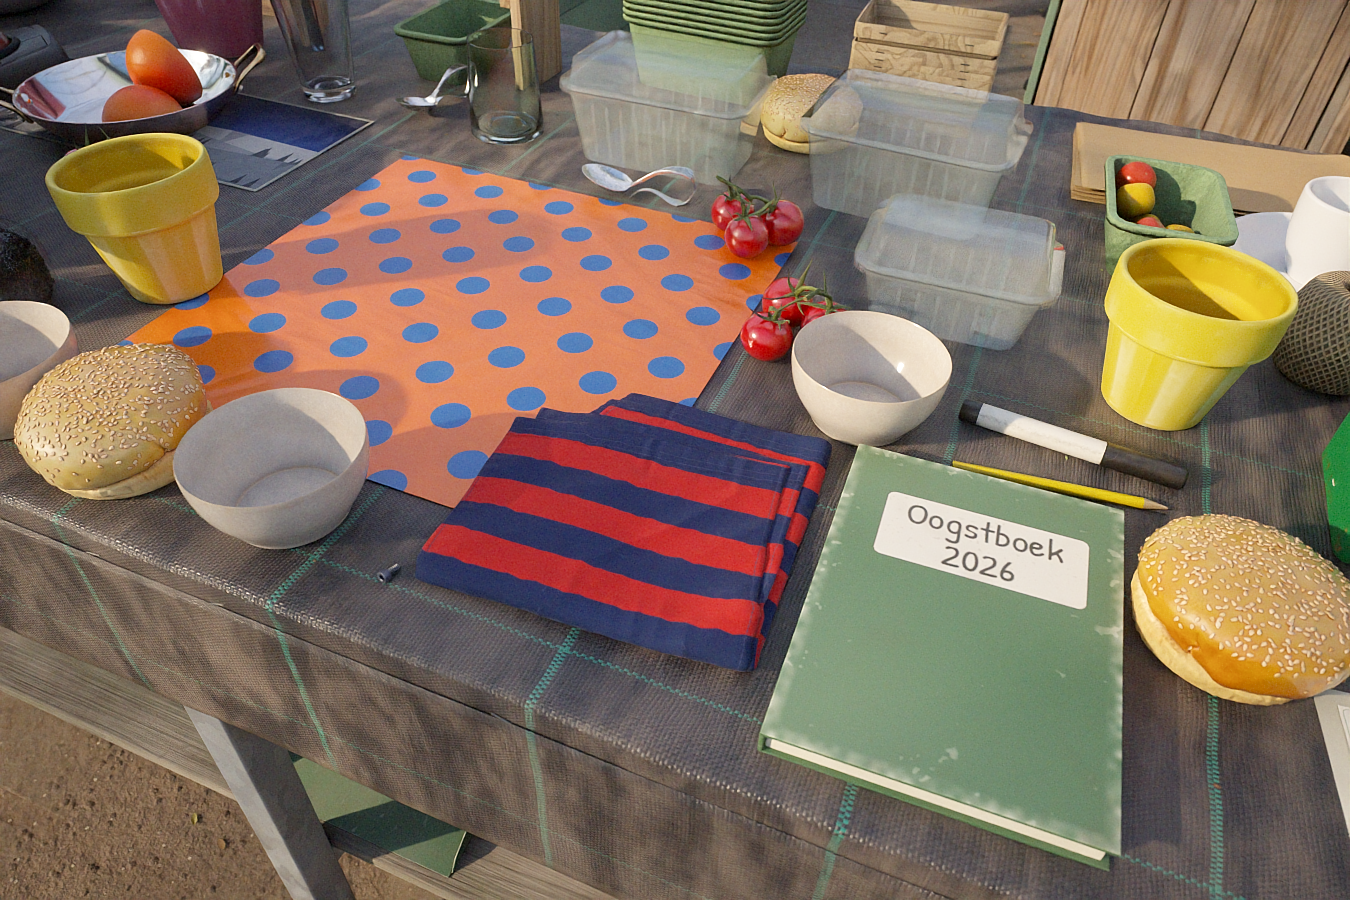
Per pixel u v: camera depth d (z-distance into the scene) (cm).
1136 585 48.7
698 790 42.7
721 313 70.2
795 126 89.9
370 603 48.5
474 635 47.4
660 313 70.0
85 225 62.8
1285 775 42.9
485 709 46.5
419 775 54.6
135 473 52.2
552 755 46.4
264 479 55.0
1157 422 60.9
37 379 55.3
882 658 45.2
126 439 51.4
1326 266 71.9
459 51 99.9
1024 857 39.6
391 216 80.1
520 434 58.5
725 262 75.9
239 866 115.4
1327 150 196.4
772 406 62.2
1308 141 198.8
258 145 89.9
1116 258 74.7
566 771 46.9
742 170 89.3
